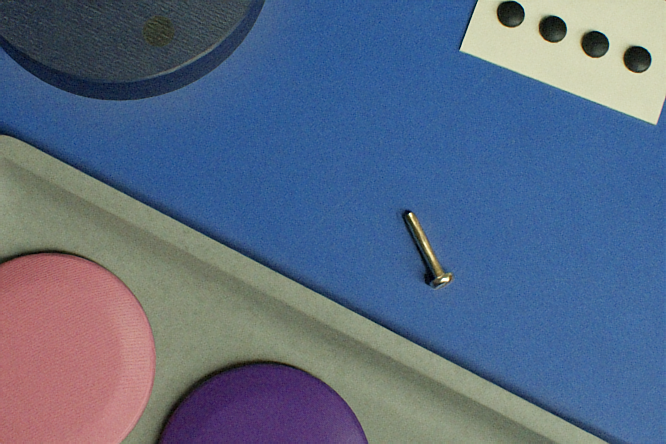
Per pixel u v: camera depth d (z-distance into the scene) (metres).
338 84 0.497
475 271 0.486
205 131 0.492
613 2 0.507
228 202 0.487
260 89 0.496
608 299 0.486
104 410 0.460
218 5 0.478
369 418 0.472
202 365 0.473
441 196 0.491
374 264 0.485
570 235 0.490
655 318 0.486
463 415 0.470
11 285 0.467
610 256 0.489
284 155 0.491
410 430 0.471
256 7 0.489
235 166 0.490
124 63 0.473
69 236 0.479
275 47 0.499
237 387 0.464
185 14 0.477
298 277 0.483
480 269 0.486
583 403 0.479
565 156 0.496
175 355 0.473
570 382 0.480
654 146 0.498
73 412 0.459
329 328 0.462
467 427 0.471
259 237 0.485
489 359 0.480
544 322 0.484
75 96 0.492
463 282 0.485
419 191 0.491
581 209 0.492
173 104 0.493
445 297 0.484
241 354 0.474
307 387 0.466
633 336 0.484
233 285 0.469
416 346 0.460
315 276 0.483
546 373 0.480
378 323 0.481
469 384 0.458
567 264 0.488
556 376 0.480
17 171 0.471
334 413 0.464
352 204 0.489
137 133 0.491
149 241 0.470
